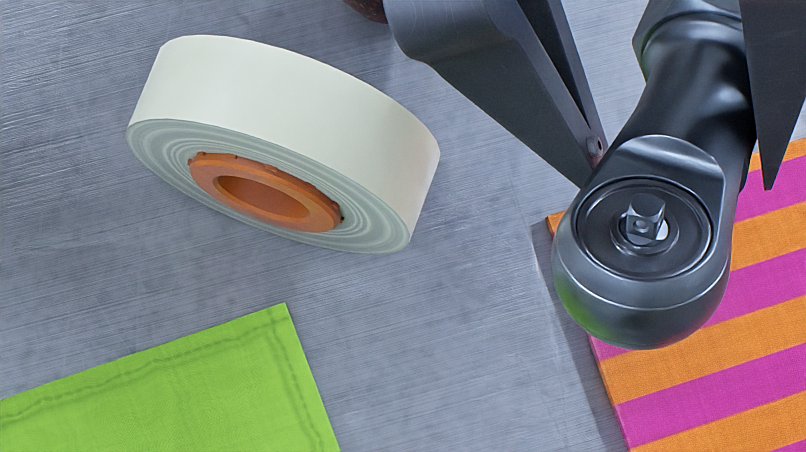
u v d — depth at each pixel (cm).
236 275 55.7
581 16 57.8
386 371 55.0
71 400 54.5
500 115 39.3
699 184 37.7
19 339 55.1
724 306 55.1
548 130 39.4
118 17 57.6
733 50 39.7
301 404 54.6
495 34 36.7
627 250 37.0
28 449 54.2
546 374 55.0
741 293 55.2
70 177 56.3
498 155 56.7
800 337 54.9
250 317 55.2
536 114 39.1
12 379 54.8
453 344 55.2
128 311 55.4
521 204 56.3
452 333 55.3
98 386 54.6
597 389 54.9
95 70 57.2
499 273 55.8
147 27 57.5
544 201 56.3
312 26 57.6
